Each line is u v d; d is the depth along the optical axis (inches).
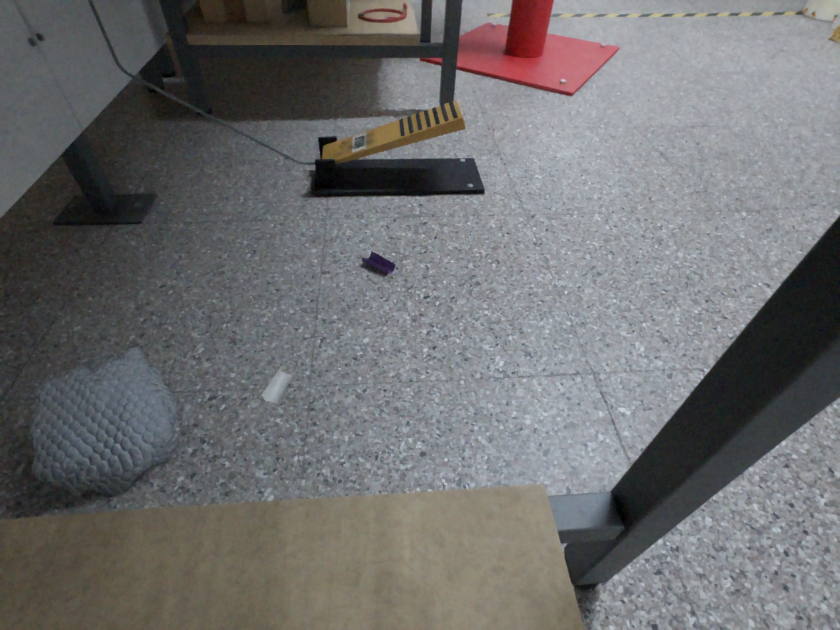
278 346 27.07
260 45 44.13
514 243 34.37
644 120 50.08
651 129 48.55
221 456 22.28
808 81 58.93
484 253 33.47
